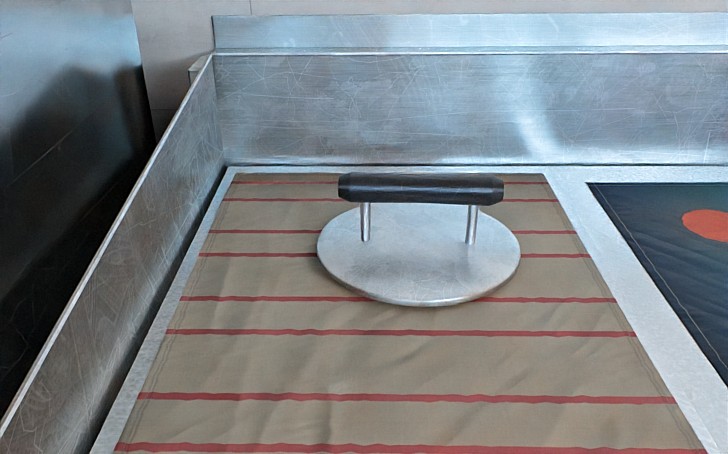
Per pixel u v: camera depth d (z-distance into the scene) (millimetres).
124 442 372
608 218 609
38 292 464
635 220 603
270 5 805
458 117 698
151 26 822
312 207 633
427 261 523
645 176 692
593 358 432
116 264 419
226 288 510
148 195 479
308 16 805
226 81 684
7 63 424
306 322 470
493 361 430
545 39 813
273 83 683
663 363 429
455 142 713
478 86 679
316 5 804
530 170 710
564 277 519
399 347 444
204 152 642
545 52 659
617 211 620
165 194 519
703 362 429
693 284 509
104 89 579
